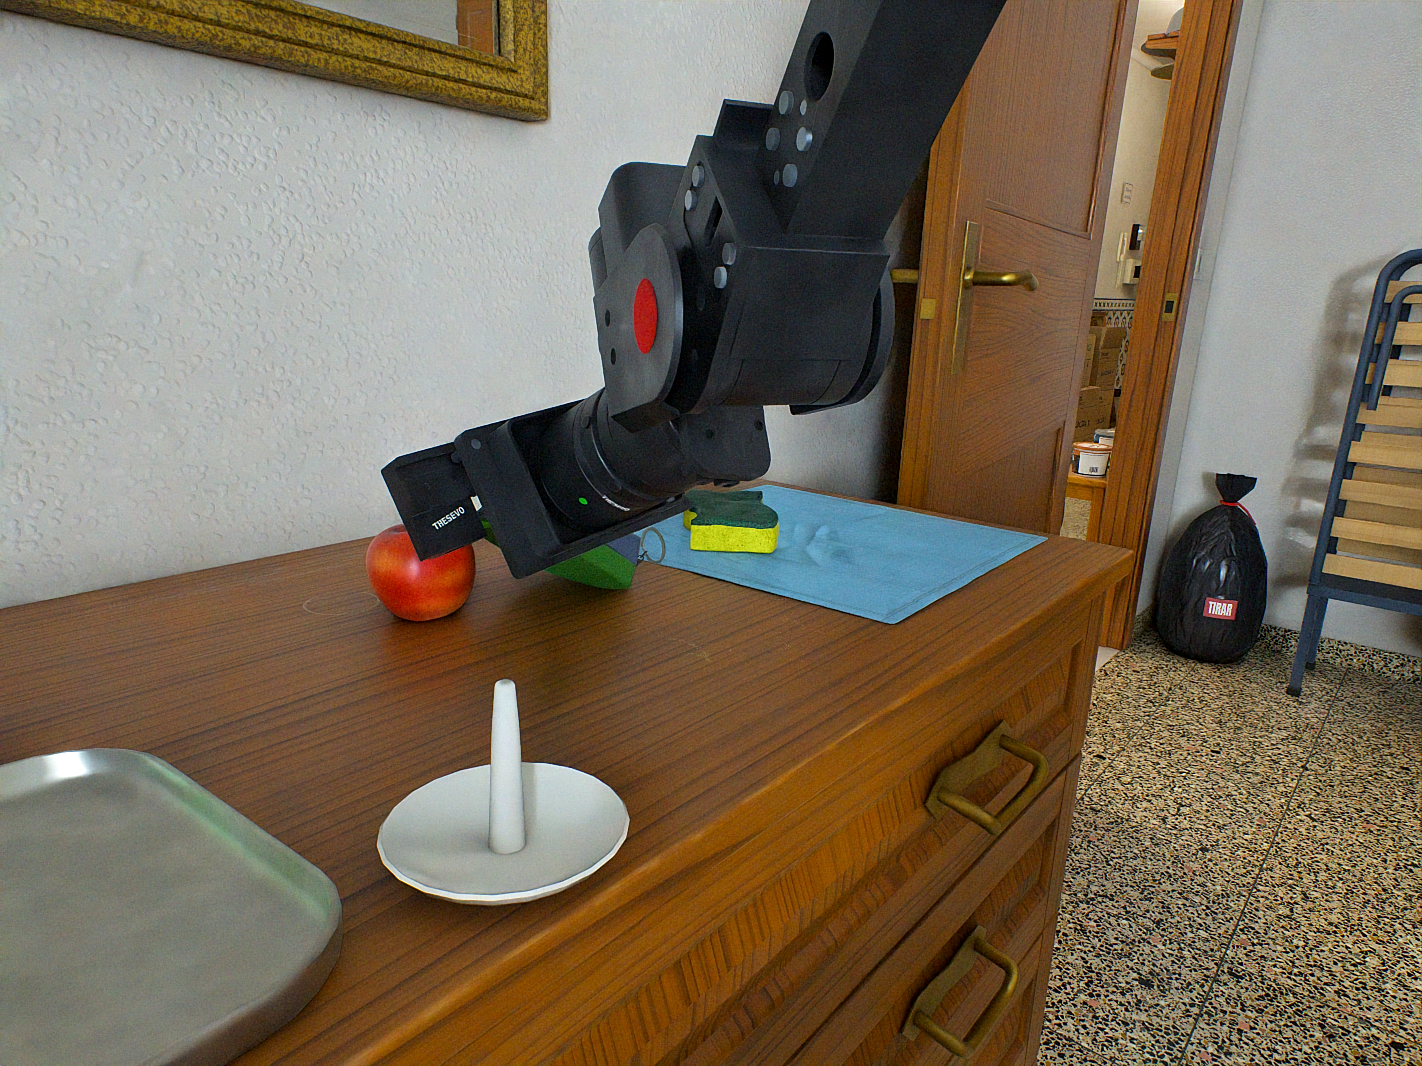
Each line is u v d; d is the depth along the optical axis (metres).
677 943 0.389
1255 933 1.578
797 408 0.358
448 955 0.293
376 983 0.281
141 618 0.558
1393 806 2.000
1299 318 2.672
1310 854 1.811
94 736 0.419
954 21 0.225
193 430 0.642
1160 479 2.781
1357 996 1.449
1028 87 1.213
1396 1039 1.370
